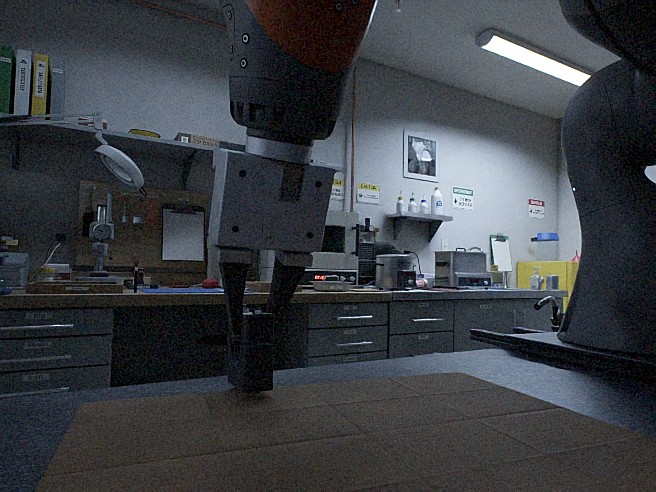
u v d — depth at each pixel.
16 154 2.068
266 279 2.454
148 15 2.390
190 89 2.490
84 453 0.285
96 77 2.253
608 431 0.348
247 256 0.400
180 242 2.362
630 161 0.644
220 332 2.498
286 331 2.208
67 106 2.185
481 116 3.695
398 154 3.233
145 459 0.278
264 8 0.325
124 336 2.250
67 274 2.007
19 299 1.440
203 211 2.459
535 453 0.302
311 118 0.358
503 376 0.543
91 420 0.346
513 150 3.889
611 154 0.645
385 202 3.158
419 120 3.347
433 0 2.425
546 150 4.129
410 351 2.295
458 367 0.588
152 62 2.392
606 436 0.337
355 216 2.455
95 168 2.237
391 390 0.453
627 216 0.611
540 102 3.823
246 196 0.381
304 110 0.353
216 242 0.382
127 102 2.323
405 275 2.332
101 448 0.294
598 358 0.599
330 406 0.395
